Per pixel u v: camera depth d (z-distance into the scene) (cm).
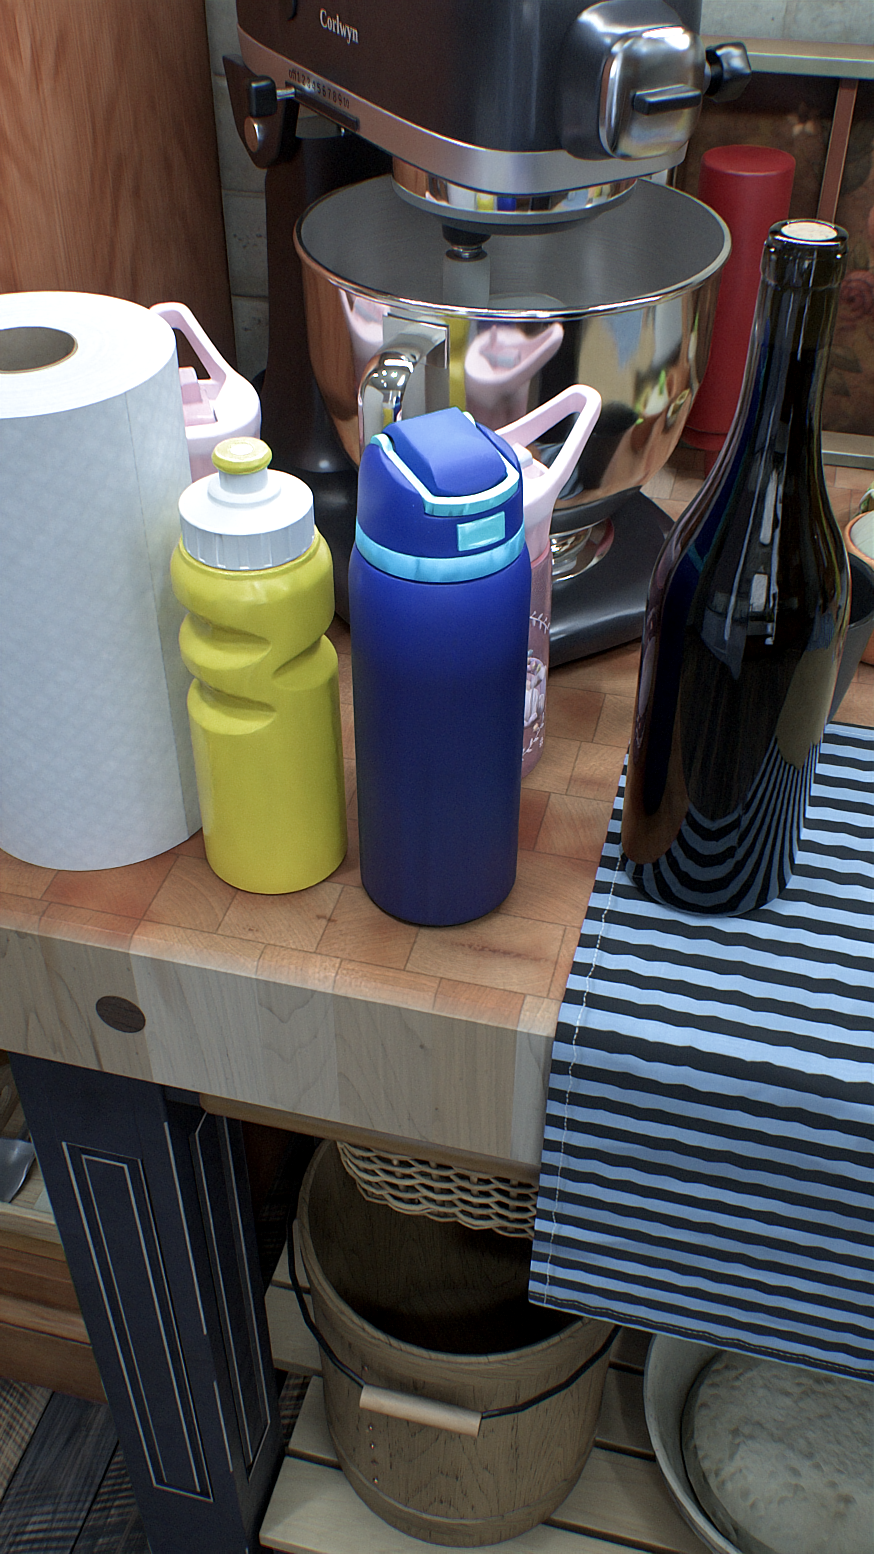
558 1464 108.4
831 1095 58.7
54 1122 80.9
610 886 67.2
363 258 82.6
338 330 71.1
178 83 93.6
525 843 69.6
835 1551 105.2
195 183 98.7
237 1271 97.1
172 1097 77.1
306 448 91.9
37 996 68.7
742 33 88.2
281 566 56.9
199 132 97.9
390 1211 118.4
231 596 56.6
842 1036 60.2
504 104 62.4
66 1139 81.7
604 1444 119.6
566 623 78.7
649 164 66.7
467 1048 63.0
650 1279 69.4
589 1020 60.8
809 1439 110.1
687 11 63.3
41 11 76.3
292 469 91.6
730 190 83.2
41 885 67.3
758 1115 60.1
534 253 85.8
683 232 79.3
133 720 63.7
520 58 61.1
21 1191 139.0
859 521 79.0
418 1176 83.7
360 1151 83.4
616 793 72.5
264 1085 68.5
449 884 63.2
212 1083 69.5
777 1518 106.6
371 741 59.8
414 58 64.9
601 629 79.4
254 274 105.9
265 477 56.5
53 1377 141.3
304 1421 120.4
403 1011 62.5
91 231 85.5
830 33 87.1
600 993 61.9
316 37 72.2
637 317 67.7
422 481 52.5
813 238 49.1
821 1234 64.0
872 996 62.0
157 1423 102.5
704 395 91.1
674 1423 114.3
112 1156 82.2
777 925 65.3
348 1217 113.8
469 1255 125.2
